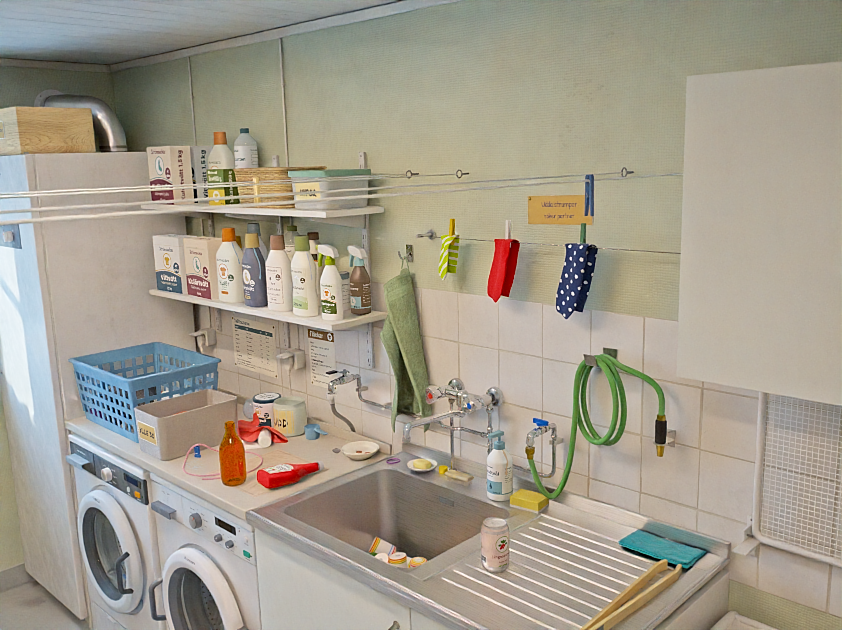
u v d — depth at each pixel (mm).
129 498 2766
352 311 2574
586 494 2166
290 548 2131
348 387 2813
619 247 1978
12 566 3589
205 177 3089
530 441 2085
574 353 2120
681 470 1955
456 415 2321
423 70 2335
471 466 2430
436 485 2370
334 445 2715
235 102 3018
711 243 1449
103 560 3057
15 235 3034
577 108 1998
